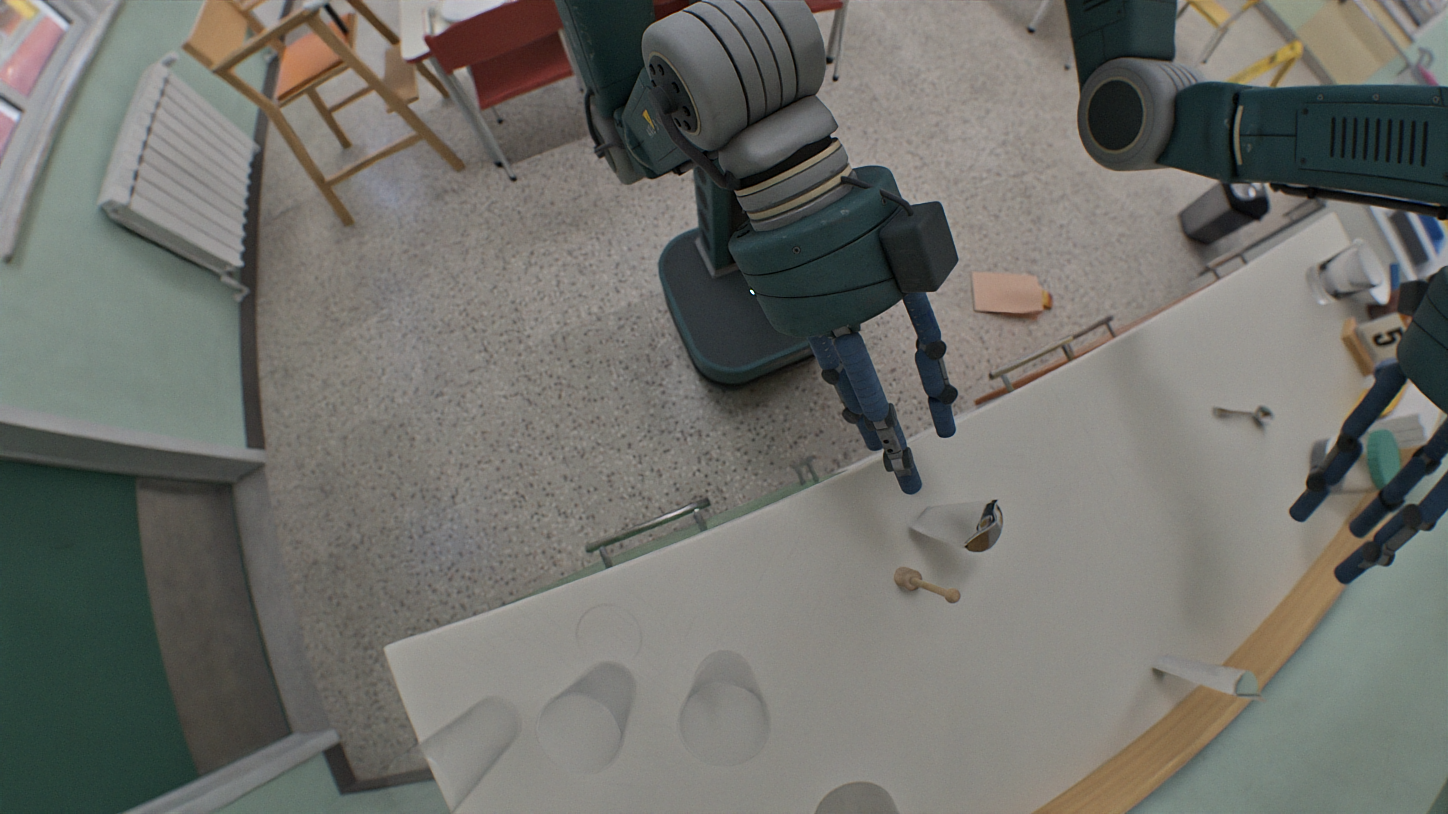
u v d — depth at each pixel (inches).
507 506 51.83
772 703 15.58
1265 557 16.00
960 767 14.75
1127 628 15.71
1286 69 49.46
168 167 39.98
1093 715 14.93
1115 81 10.71
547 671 15.86
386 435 53.78
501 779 14.81
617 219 59.94
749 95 7.26
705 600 16.47
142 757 24.30
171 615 35.48
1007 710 15.21
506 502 51.94
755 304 46.01
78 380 27.76
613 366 55.41
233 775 30.68
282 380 55.70
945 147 62.69
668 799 14.72
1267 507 16.56
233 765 33.34
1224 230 54.58
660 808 14.63
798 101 7.93
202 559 42.84
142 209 35.59
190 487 44.63
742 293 46.28
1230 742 12.02
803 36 6.87
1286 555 15.94
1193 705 14.04
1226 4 80.85
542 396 54.69
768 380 54.84
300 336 57.18
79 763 17.69
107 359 31.80
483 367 55.65
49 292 25.03
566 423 53.94
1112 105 11.15
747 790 14.80
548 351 55.93
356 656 47.46
